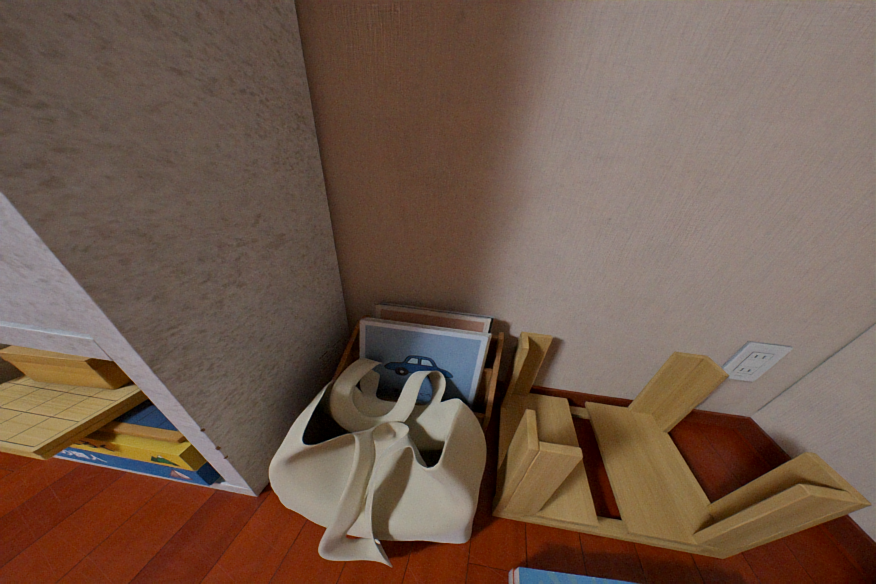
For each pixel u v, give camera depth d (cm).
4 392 36.3
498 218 41.9
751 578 36.9
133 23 18.6
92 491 40.1
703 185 35.8
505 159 37.2
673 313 47.2
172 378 25.8
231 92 25.6
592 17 28.5
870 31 26.5
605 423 54.7
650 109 32.1
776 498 29.2
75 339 22.8
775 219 36.9
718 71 29.5
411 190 41.3
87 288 19.1
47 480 41.0
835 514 28.0
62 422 33.1
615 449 49.5
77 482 41.0
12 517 36.7
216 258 27.5
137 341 22.5
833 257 38.6
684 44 28.7
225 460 34.2
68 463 43.3
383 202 43.0
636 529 38.1
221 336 29.8
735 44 28.2
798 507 28.2
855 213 35.2
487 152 37.0
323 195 41.4
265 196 31.5
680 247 40.7
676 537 37.6
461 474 30.7
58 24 15.7
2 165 14.9
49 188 16.6
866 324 43.5
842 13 26.1
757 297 43.5
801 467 31.3
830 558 39.7
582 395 61.3
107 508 38.4
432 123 35.9
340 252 49.4
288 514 39.4
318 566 34.6
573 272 45.4
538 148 35.9
